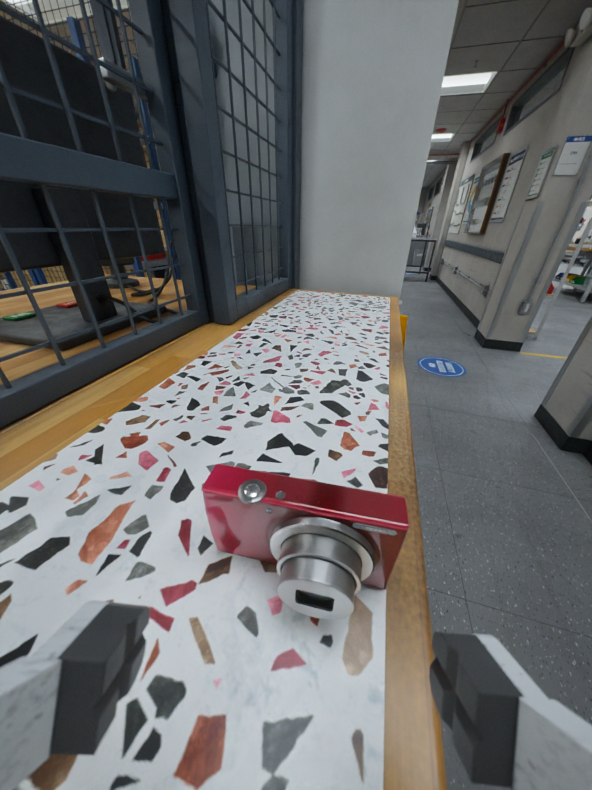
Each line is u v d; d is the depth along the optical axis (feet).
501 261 10.035
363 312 1.938
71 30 3.778
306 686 0.359
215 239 1.402
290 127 2.018
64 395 0.952
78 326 1.439
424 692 0.358
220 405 0.913
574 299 16.997
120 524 0.547
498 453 5.147
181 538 0.526
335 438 0.782
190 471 0.668
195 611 0.427
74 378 0.960
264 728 0.329
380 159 2.138
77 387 0.975
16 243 1.193
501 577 3.309
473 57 9.174
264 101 2.284
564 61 8.409
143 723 0.330
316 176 2.305
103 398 0.940
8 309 1.848
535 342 10.303
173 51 1.114
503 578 3.300
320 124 2.134
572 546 3.650
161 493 0.612
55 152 0.812
